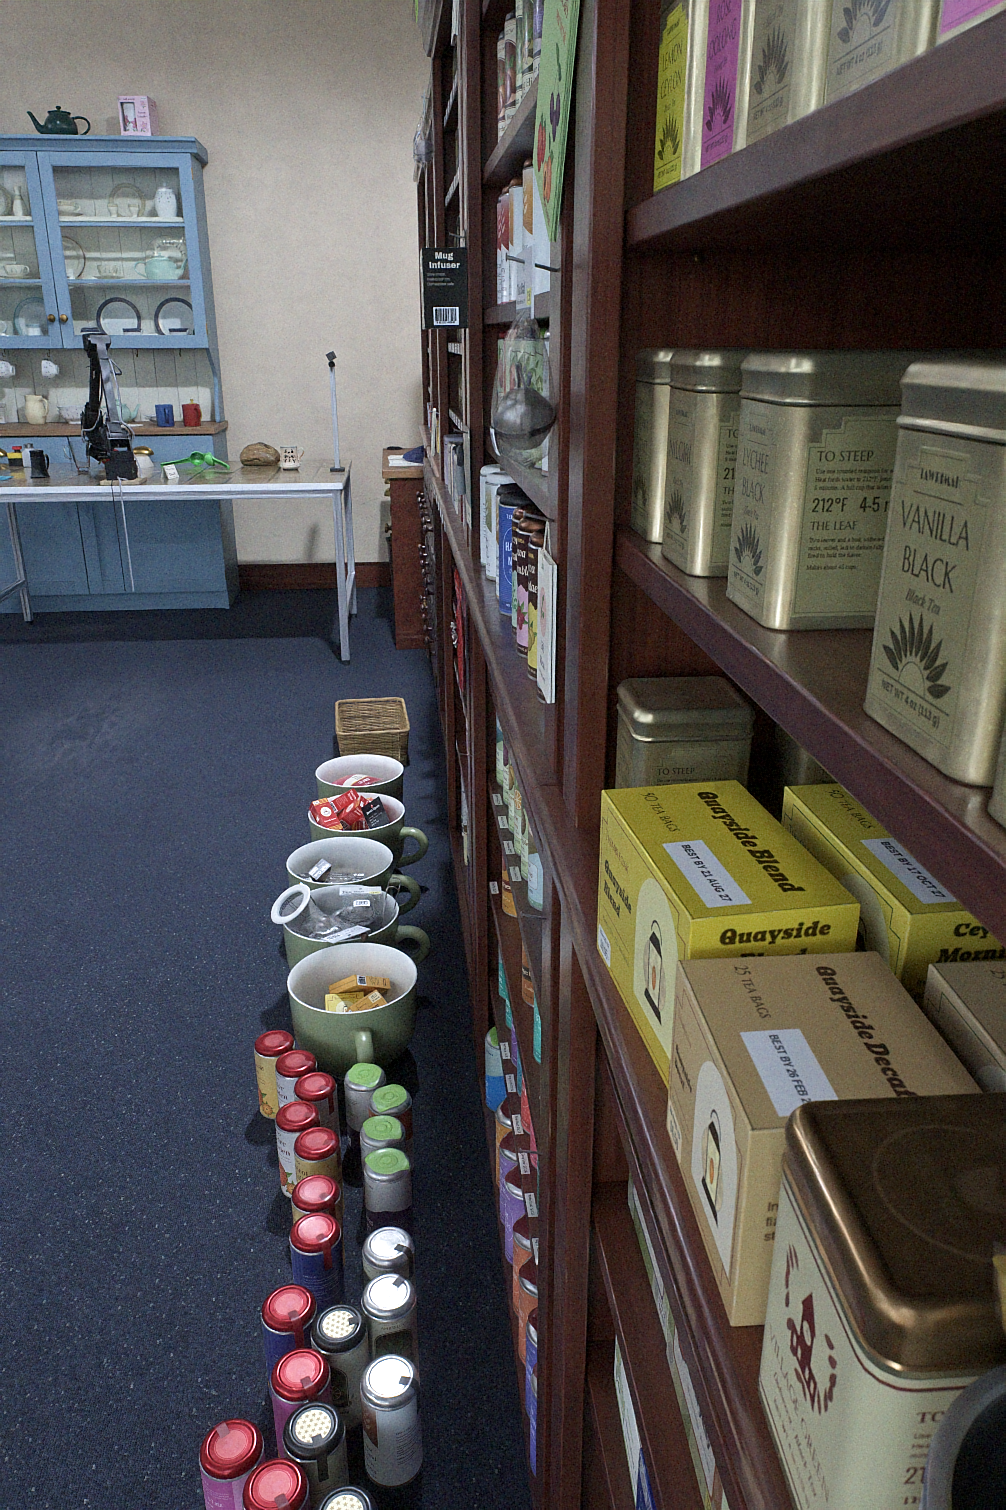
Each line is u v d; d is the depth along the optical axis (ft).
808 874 1.510
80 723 12.340
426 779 10.754
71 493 13.428
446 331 7.753
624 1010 1.728
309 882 7.474
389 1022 6.142
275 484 13.574
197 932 7.996
